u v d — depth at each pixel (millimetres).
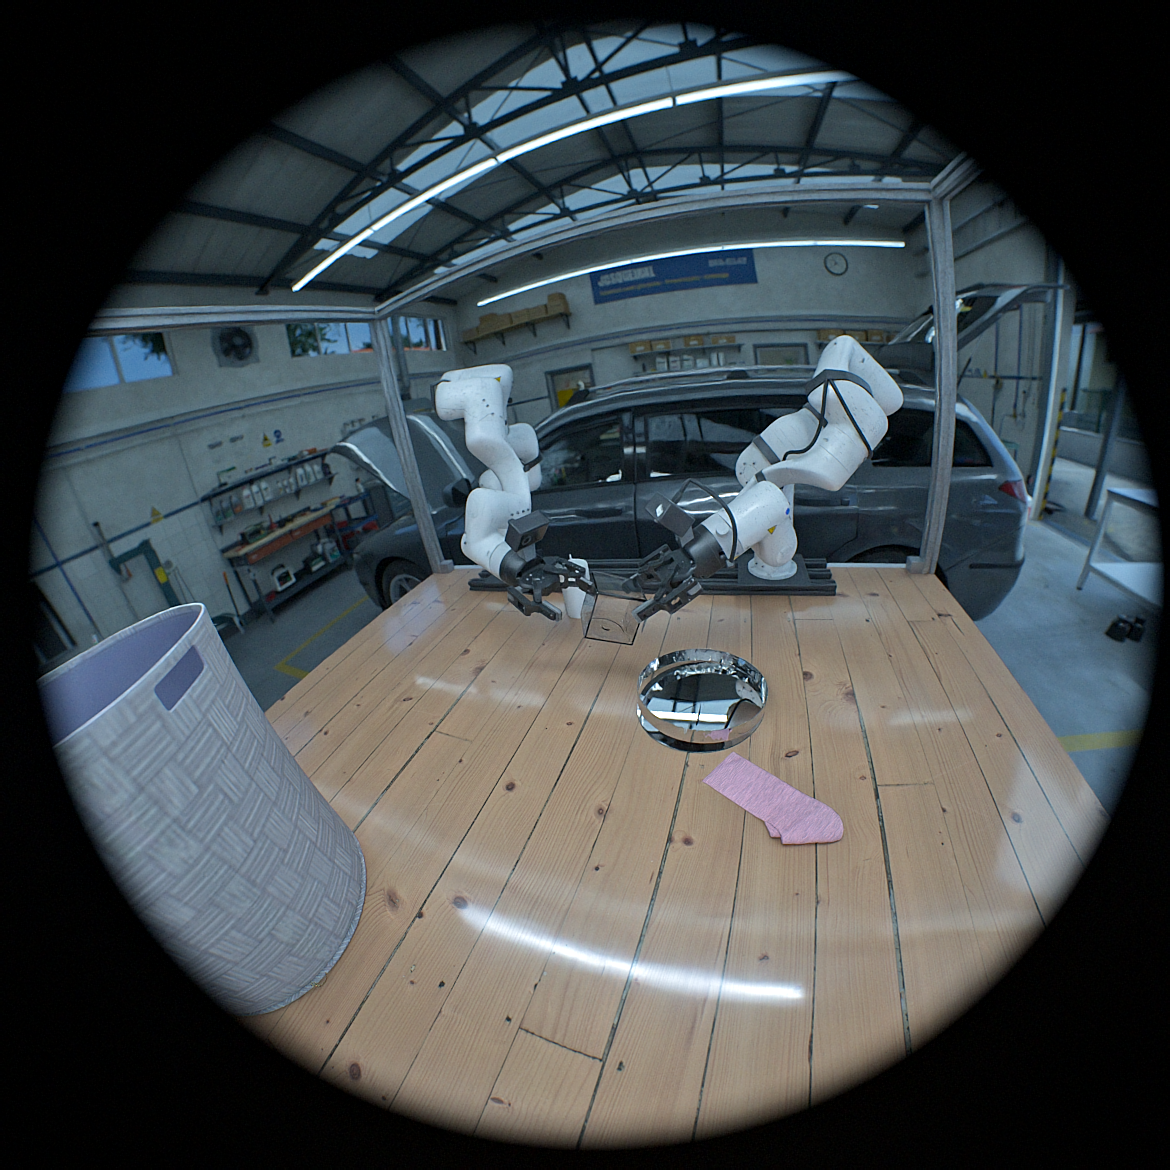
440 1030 226
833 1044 173
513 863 417
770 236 4693
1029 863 231
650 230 5222
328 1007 230
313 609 3634
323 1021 216
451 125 2153
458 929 334
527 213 3831
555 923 340
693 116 2442
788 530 576
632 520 1775
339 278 4026
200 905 170
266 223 2222
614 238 5456
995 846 267
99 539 1976
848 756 464
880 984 204
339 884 326
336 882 323
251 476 3433
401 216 3313
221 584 3280
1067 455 5114
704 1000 240
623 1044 213
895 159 2240
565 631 905
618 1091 176
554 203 4058
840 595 833
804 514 1511
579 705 680
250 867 223
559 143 2854
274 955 216
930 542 792
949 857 283
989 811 305
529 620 975
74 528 1758
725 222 4793
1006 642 1524
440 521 2169
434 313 6372
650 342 6113
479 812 495
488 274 6063
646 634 843
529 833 458
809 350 5489
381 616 1132
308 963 245
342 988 252
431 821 482
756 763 500
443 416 743
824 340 5086
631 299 5987
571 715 660
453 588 1231
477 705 714
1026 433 2654
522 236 4993
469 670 820
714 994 244
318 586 4297
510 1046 216
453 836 458
